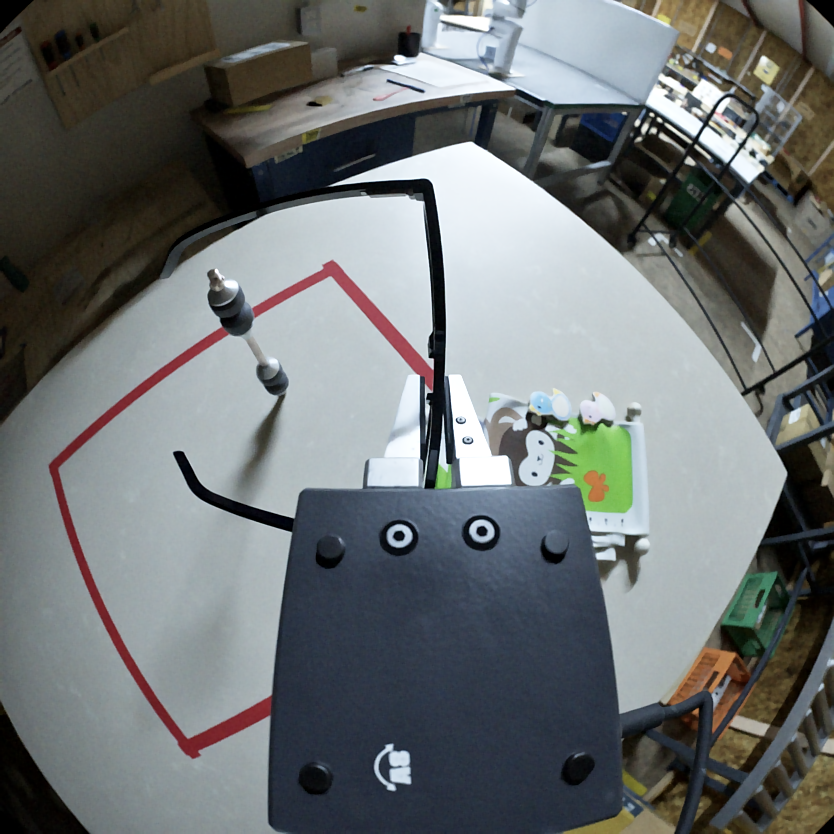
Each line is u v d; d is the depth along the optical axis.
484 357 0.528
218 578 0.393
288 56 0.468
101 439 0.433
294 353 0.506
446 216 0.631
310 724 0.050
